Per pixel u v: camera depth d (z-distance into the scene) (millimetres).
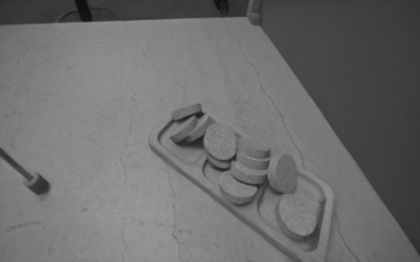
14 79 418
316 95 421
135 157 320
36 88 405
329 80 382
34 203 266
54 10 2387
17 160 303
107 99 398
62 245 238
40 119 355
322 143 362
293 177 286
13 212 257
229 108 403
